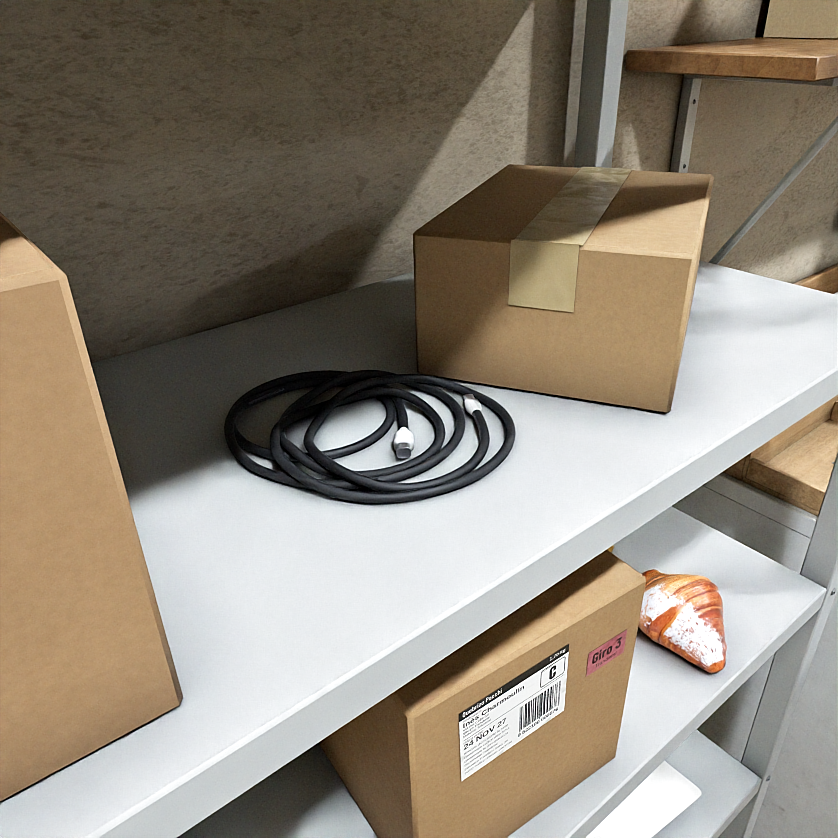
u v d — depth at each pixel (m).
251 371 0.610
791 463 1.054
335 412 0.545
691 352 0.620
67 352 0.230
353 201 0.769
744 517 1.037
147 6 0.579
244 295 0.730
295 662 0.339
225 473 0.478
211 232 0.683
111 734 0.300
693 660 0.740
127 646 0.288
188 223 0.666
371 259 0.813
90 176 0.600
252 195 0.695
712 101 1.107
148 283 0.664
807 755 1.090
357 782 0.605
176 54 0.606
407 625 0.357
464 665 0.485
